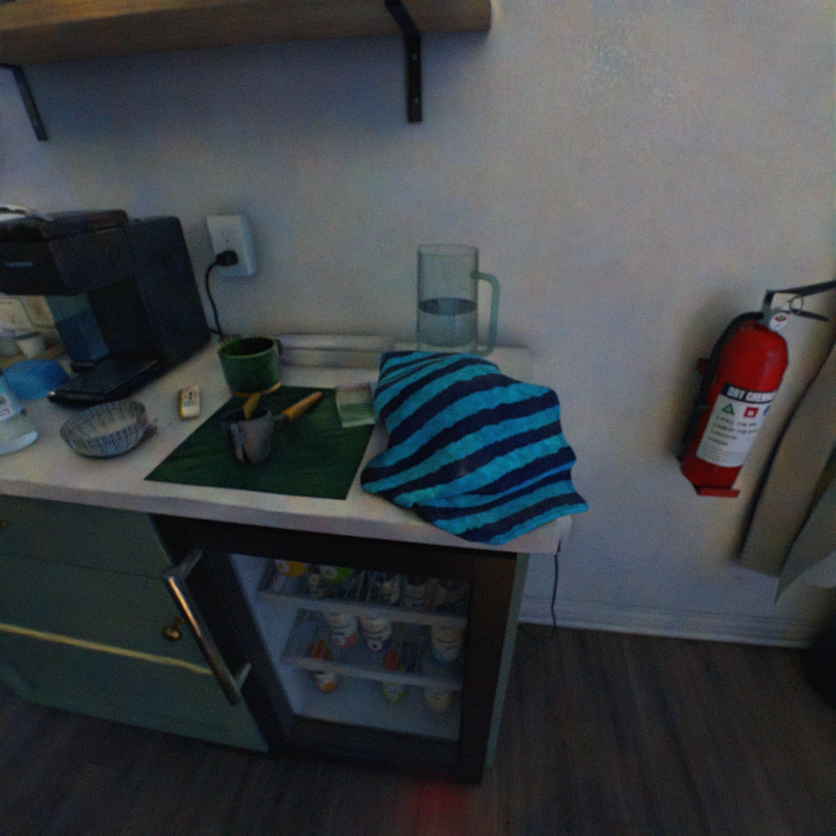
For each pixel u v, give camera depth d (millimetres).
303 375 779
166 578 516
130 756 998
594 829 881
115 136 781
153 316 742
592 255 778
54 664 882
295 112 724
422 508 456
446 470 447
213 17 543
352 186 774
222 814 907
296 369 801
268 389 712
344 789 949
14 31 551
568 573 1215
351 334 927
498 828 887
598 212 741
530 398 469
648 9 593
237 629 676
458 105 688
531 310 847
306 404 635
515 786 951
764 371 719
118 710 944
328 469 542
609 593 1236
